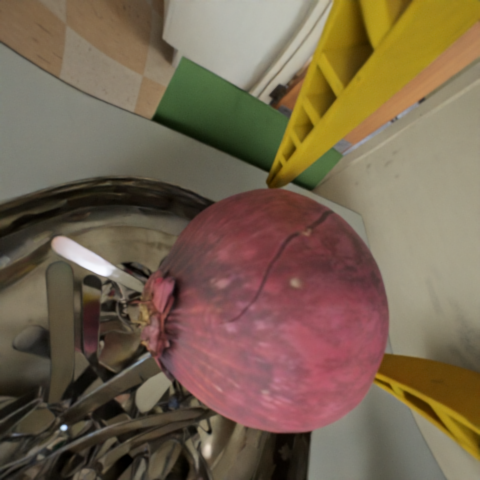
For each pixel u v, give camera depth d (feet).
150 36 4.953
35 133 0.826
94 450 0.583
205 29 4.448
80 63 3.835
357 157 2.842
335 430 1.100
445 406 0.194
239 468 0.790
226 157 1.315
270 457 0.789
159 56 4.902
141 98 4.269
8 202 0.553
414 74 0.173
